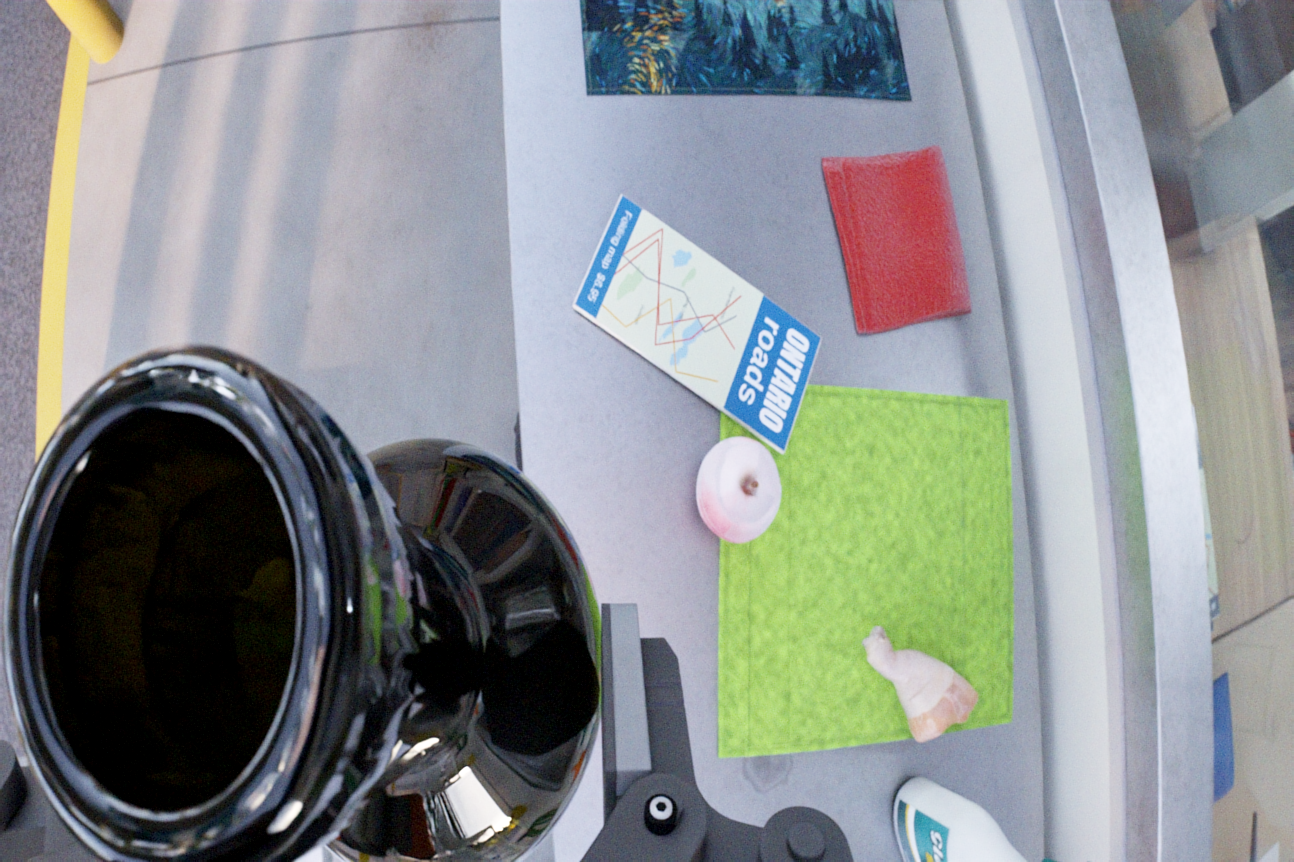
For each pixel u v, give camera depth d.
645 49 0.673
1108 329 0.607
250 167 1.505
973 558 0.661
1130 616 0.588
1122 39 0.808
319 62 1.560
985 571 0.661
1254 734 0.787
